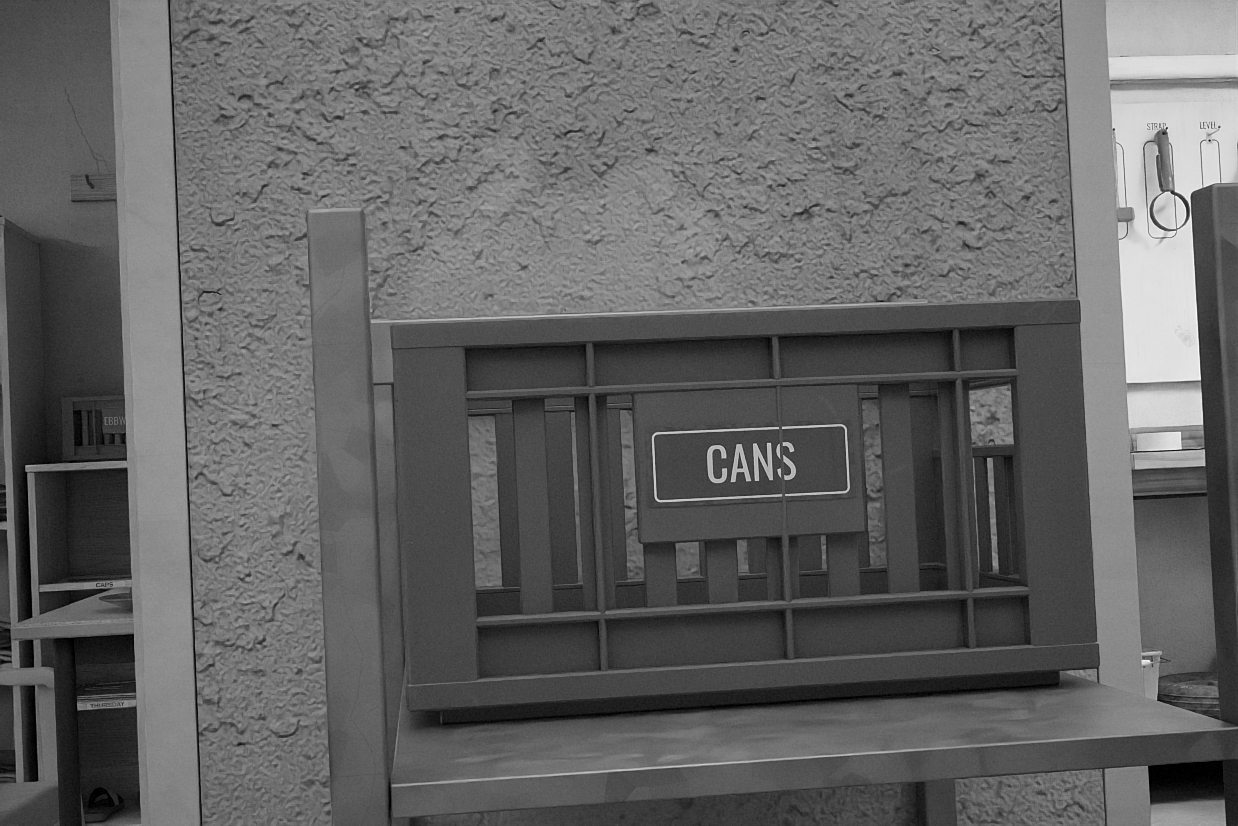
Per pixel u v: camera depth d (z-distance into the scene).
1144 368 4.812
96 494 4.484
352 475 0.569
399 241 1.006
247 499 0.990
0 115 4.497
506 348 0.701
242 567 0.989
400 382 0.687
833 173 1.039
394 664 0.971
